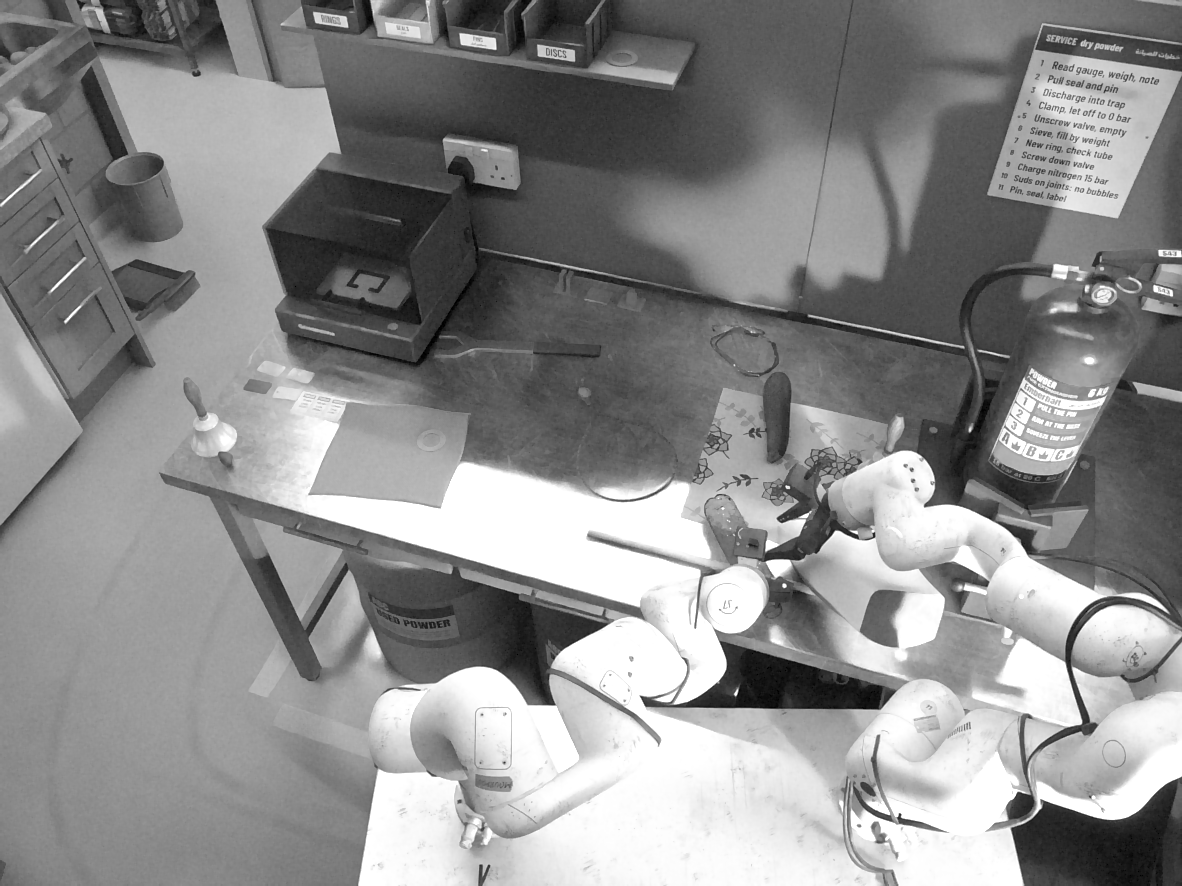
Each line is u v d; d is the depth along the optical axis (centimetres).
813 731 156.3
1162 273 163.4
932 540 124.4
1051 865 205.8
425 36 163.3
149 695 240.1
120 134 345.7
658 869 142.8
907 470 126.9
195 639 250.1
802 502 139.4
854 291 189.7
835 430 179.9
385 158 203.2
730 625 123.8
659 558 162.3
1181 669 108.4
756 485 171.9
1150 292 130.4
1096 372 135.2
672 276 201.6
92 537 271.5
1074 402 139.7
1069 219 164.7
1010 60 149.1
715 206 185.8
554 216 200.0
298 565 264.5
